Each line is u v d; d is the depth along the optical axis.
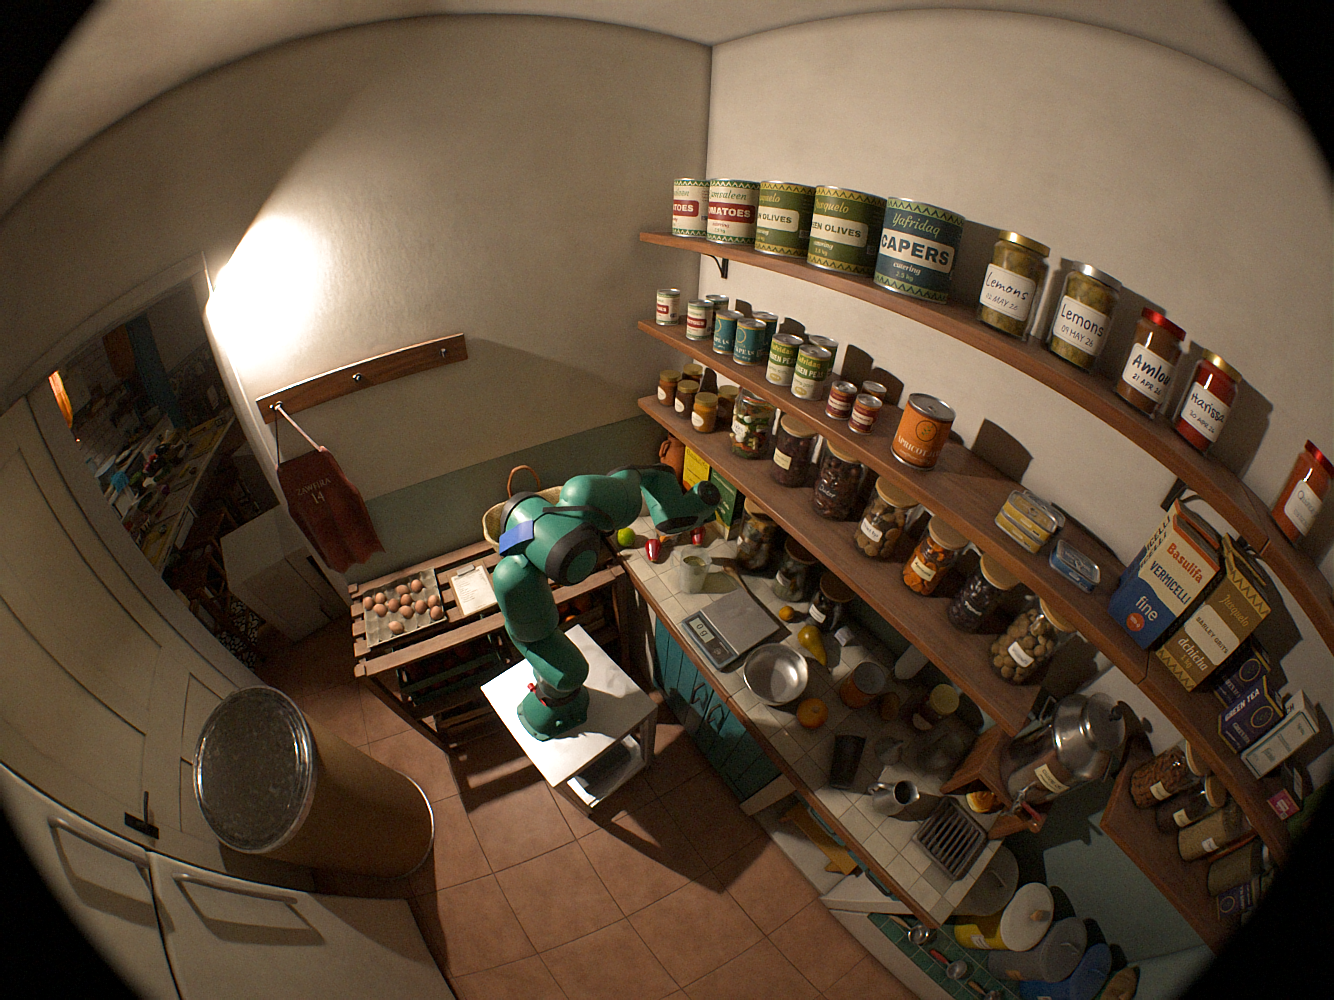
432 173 0.780
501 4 0.526
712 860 1.227
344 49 0.434
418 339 1.013
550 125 0.857
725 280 1.307
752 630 1.186
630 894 1.099
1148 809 0.247
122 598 0.552
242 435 3.686
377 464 1.124
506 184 0.904
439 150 0.752
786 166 0.919
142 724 0.435
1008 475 0.710
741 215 0.919
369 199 0.726
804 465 1.090
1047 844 0.574
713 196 0.925
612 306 1.302
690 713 1.521
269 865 0.631
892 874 0.597
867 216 0.649
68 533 0.339
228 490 1.871
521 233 1.010
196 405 3.373
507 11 0.570
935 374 0.808
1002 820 0.602
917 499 0.671
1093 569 0.452
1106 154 0.281
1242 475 0.215
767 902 1.054
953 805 0.699
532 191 0.953
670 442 1.667
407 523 1.290
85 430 1.201
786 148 0.890
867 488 1.086
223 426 2.047
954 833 0.633
